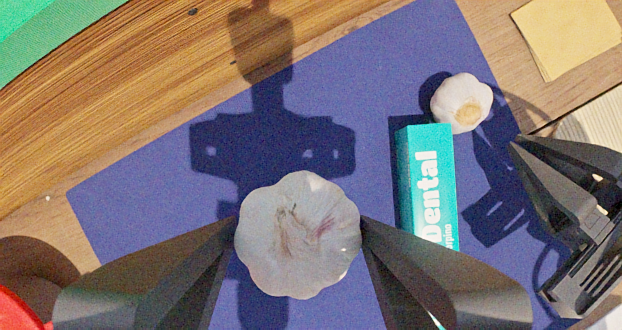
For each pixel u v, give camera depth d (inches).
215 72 10.36
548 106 12.14
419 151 10.38
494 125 12.12
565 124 12.05
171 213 12.11
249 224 4.87
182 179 12.05
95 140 10.32
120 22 5.87
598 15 11.76
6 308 9.29
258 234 4.70
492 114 12.09
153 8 6.02
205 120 11.94
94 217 12.07
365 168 12.13
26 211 12.05
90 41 5.88
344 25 11.86
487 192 12.27
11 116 6.48
